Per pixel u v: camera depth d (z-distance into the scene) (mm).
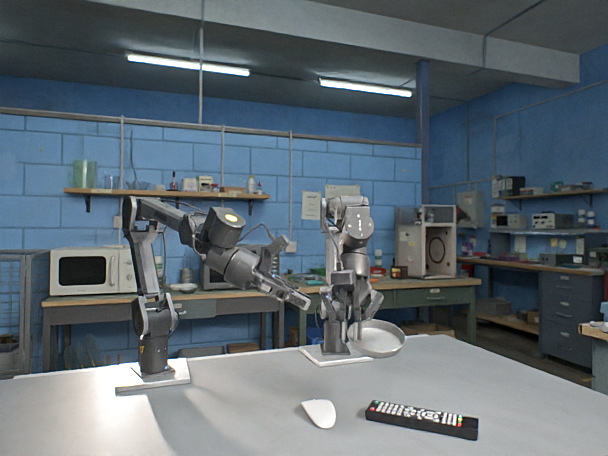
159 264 2689
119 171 2721
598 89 3879
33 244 2554
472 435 713
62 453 667
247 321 2986
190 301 2329
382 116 6324
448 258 2911
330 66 4400
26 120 2552
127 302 2222
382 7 3215
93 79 4837
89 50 4039
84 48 3994
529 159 4607
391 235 3389
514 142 4808
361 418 796
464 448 690
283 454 668
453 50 3562
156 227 1084
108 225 2695
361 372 1050
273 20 3033
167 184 2819
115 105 5090
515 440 718
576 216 4071
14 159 2527
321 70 4513
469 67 3679
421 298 2696
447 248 2923
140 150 2766
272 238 825
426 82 3536
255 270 814
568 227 4036
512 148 4835
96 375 1016
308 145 3163
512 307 4806
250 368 1074
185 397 889
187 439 714
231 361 1129
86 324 2643
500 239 4785
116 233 2710
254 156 3022
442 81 4827
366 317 811
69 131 2629
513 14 3307
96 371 1044
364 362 1128
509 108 4886
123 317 2230
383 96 5392
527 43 3823
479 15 3326
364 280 848
